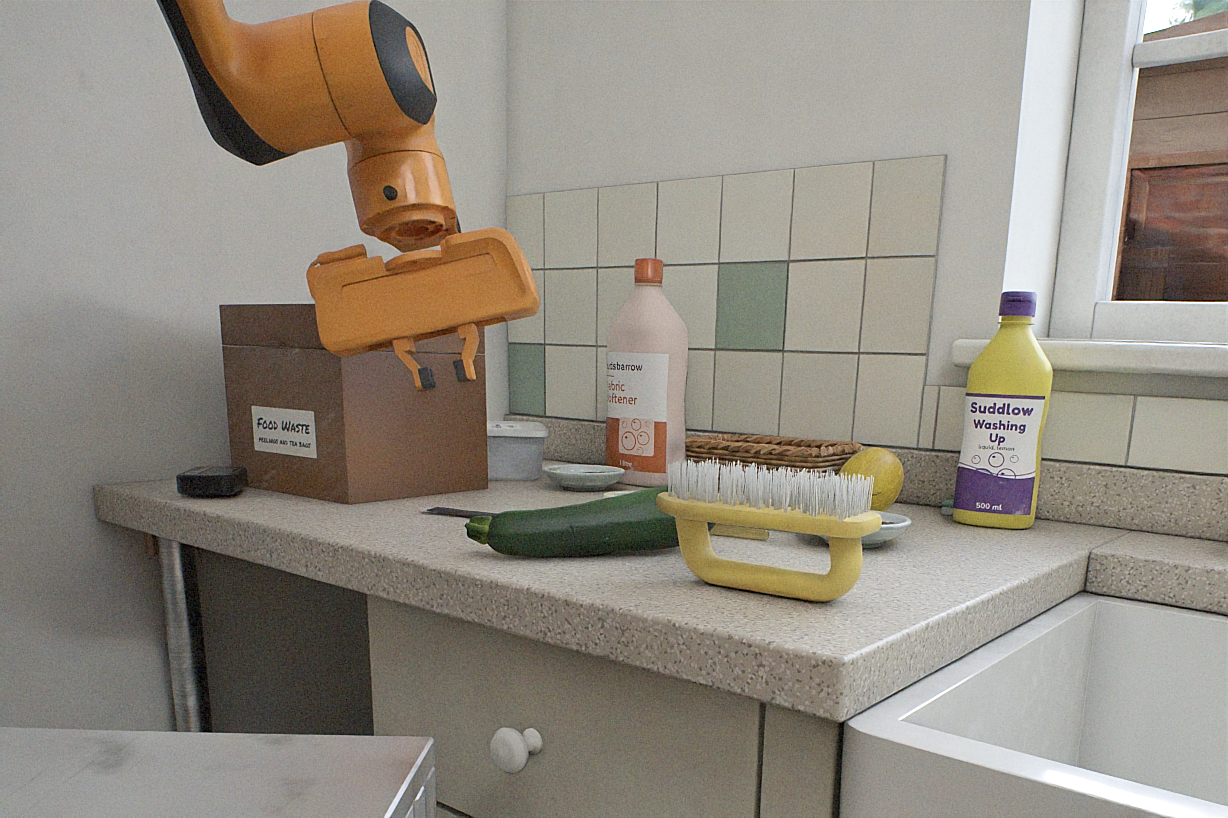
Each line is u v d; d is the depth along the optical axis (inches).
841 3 42.29
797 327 46.21
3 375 38.12
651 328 44.89
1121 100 42.40
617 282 52.19
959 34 39.57
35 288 38.43
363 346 35.25
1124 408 38.25
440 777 31.77
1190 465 37.20
